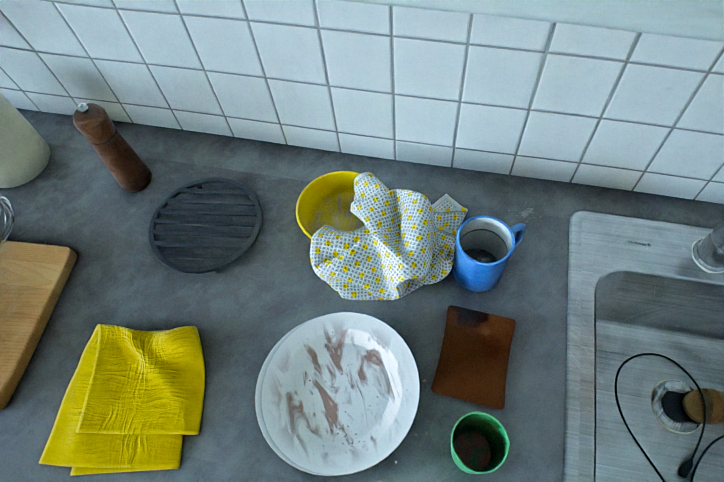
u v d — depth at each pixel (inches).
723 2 8.02
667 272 29.80
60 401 27.14
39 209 33.49
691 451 31.51
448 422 26.07
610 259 30.33
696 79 24.63
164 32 28.79
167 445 25.62
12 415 26.86
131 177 32.74
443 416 26.22
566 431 25.60
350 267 27.81
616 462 31.35
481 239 29.72
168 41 29.34
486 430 24.64
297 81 30.12
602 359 34.59
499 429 23.15
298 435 25.27
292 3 25.50
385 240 27.71
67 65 32.81
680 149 28.84
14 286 29.71
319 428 25.74
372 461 24.17
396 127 31.84
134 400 26.67
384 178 33.96
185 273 30.80
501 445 23.33
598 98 26.90
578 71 25.68
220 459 25.51
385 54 27.12
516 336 28.23
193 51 29.66
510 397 26.60
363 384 26.67
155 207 33.28
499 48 25.42
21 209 33.53
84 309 29.80
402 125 31.58
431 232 28.57
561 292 29.47
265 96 31.80
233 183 33.20
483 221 28.07
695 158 29.20
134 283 30.56
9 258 30.67
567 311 28.88
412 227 27.67
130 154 31.87
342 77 29.13
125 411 26.34
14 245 31.13
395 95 29.52
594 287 29.47
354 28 26.08
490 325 28.22
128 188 33.47
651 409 32.87
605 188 33.00
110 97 34.89
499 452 23.52
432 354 27.84
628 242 30.87
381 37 26.23
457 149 32.52
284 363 26.98
